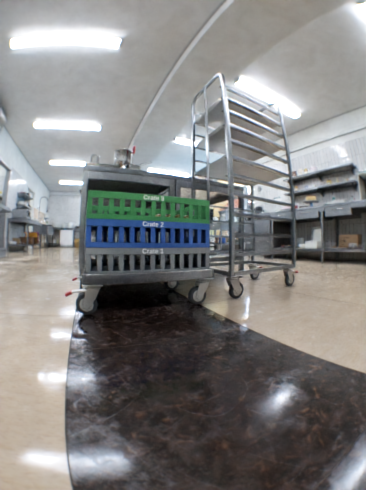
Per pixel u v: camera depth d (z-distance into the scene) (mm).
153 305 998
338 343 463
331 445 129
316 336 547
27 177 4986
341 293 997
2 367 286
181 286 1468
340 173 2874
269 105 1462
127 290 1292
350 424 155
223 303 1037
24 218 3971
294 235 1336
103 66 2006
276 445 175
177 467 153
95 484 93
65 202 8842
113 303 989
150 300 1087
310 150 3425
